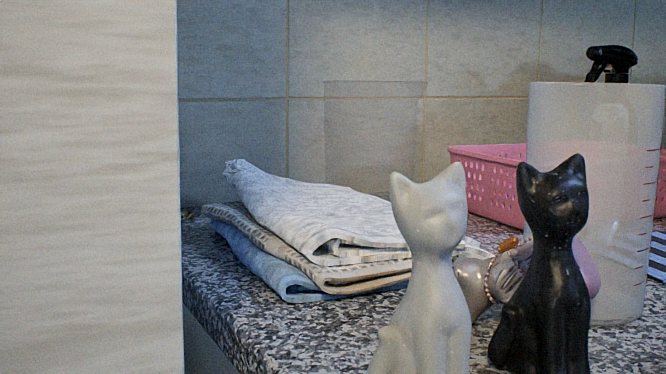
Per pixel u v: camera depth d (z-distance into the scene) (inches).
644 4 41.54
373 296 18.41
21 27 10.57
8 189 10.82
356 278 17.99
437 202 11.45
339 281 18.00
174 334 12.41
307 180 32.80
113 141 11.45
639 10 41.41
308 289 18.44
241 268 20.87
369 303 17.85
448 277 11.88
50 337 11.43
